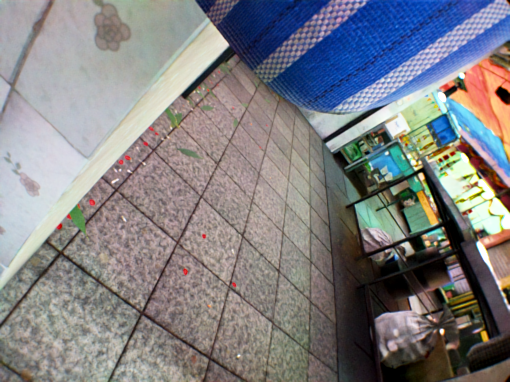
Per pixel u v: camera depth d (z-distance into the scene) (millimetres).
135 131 269
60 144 158
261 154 2063
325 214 2496
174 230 1091
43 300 650
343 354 1597
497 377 551
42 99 142
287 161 2406
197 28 108
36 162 171
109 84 130
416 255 2797
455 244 2641
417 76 65
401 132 3626
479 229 7400
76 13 112
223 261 1216
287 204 1993
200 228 1205
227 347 1010
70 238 779
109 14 111
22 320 594
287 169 2316
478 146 7493
